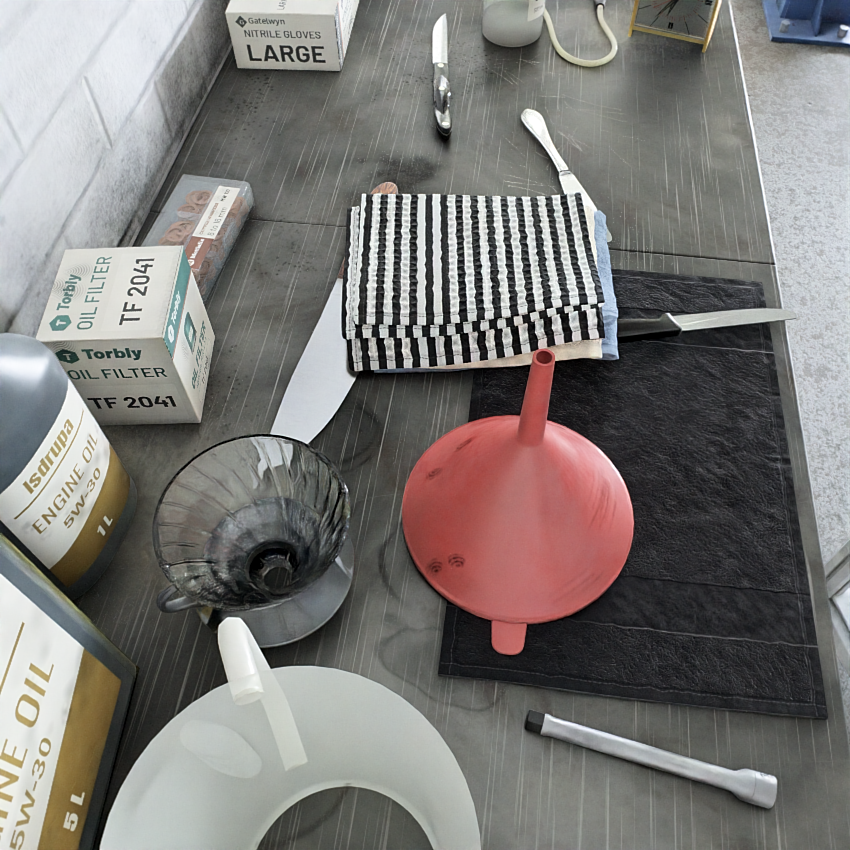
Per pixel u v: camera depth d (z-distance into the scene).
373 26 0.954
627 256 0.725
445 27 0.938
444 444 0.577
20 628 0.364
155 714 0.500
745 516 0.569
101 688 0.452
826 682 0.505
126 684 0.494
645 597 0.536
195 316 0.620
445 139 0.815
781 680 0.503
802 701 0.495
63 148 0.630
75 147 0.647
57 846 0.404
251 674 0.321
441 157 0.809
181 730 0.321
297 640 0.506
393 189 0.754
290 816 0.466
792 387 0.639
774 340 0.667
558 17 0.961
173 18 0.797
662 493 0.580
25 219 0.591
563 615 0.523
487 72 0.895
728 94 0.867
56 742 0.401
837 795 0.467
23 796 0.370
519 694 0.505
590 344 0.622
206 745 0.347
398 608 0.539
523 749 0.486
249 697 0.333
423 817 0.463
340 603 0.518
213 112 0.860
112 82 0.693
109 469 0.533
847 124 2.292
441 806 0.386
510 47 0.924
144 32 0.740
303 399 0.632
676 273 0.712
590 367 0.647
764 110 2.331
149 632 0.531
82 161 0.660
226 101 0.871
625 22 0.953
